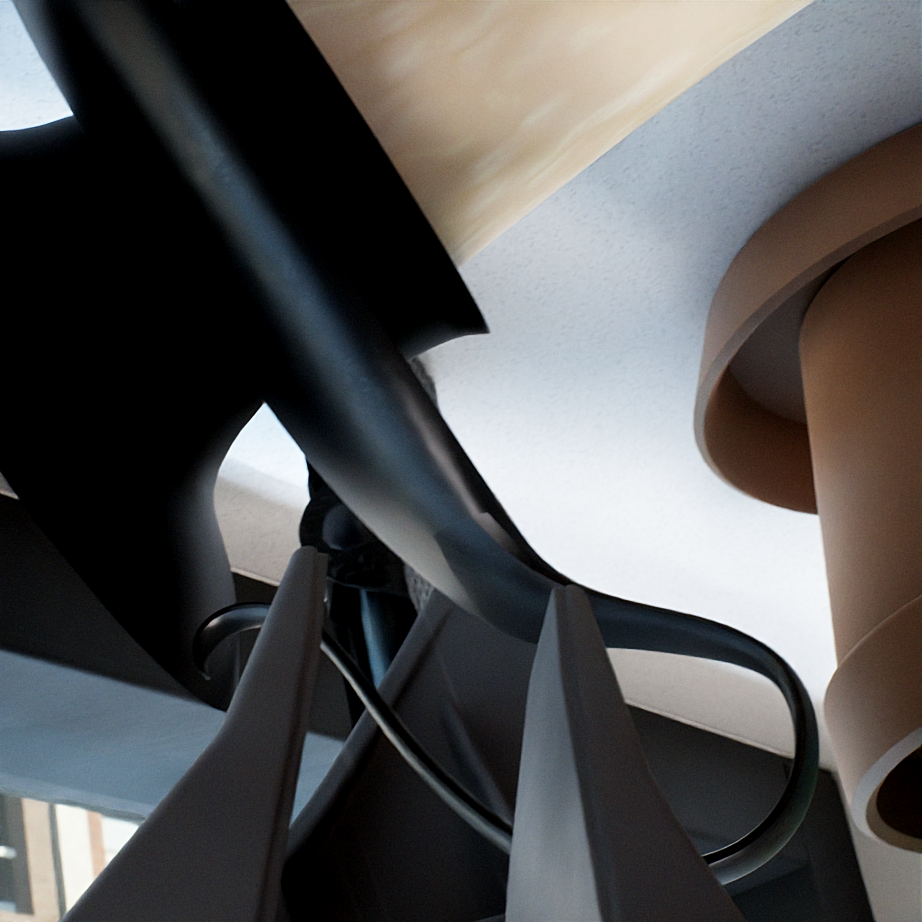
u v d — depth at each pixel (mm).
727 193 433
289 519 516
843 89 411
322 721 540
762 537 574
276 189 227
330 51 272
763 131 417
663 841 182
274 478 497
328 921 347
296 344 235
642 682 644
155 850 170
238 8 270
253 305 237
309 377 239
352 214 267
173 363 274
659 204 432
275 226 228
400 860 355
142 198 246
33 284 263
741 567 588
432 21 272
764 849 240
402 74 272
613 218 433
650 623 250
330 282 229
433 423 237
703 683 654
